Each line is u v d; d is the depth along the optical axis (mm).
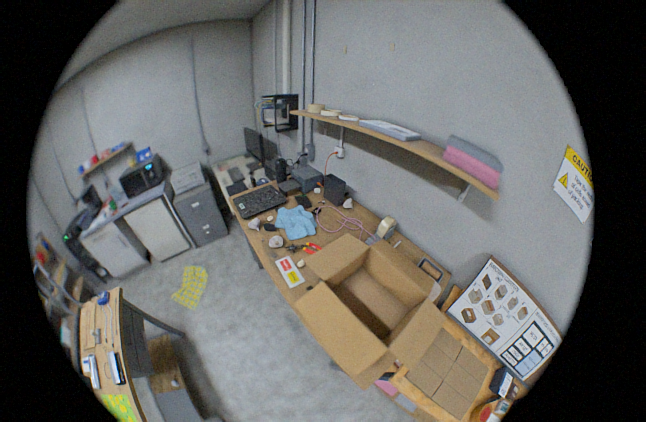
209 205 1654
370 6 369
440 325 364
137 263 1277
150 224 1277
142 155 1133
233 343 1050
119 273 1107
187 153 1656
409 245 802
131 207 1028
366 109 749
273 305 1373
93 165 754
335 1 452
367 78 648
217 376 784
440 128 495
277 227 897
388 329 485
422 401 244
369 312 547
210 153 1857
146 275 1373
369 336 367
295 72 1026
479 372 229
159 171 1320
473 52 213
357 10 426
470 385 203
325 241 833
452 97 390
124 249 1107
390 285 587
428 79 429
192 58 1030
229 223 2171
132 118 962
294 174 1127
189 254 1722
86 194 734
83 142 560
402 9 289
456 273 615
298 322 1259
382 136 536
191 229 1636
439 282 586
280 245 785
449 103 413
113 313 366
